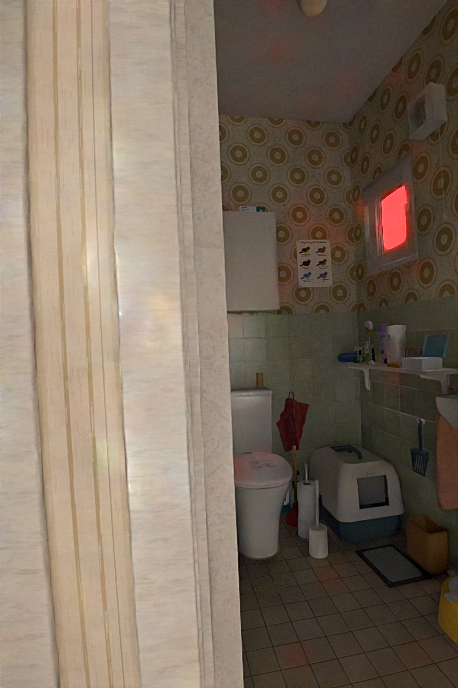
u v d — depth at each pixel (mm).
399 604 1475
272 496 1757
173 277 335
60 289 330
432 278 1780
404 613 1423
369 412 2416
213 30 471
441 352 1680
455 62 1539
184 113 374
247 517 1824
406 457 2036
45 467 328
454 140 1583
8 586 312
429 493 1852
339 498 1951
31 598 316
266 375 2422
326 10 1600
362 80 2077
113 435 338
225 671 481
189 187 375
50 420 329
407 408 2012
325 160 2489
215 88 473
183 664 339
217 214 474
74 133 330
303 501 2001
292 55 1871
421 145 1797
